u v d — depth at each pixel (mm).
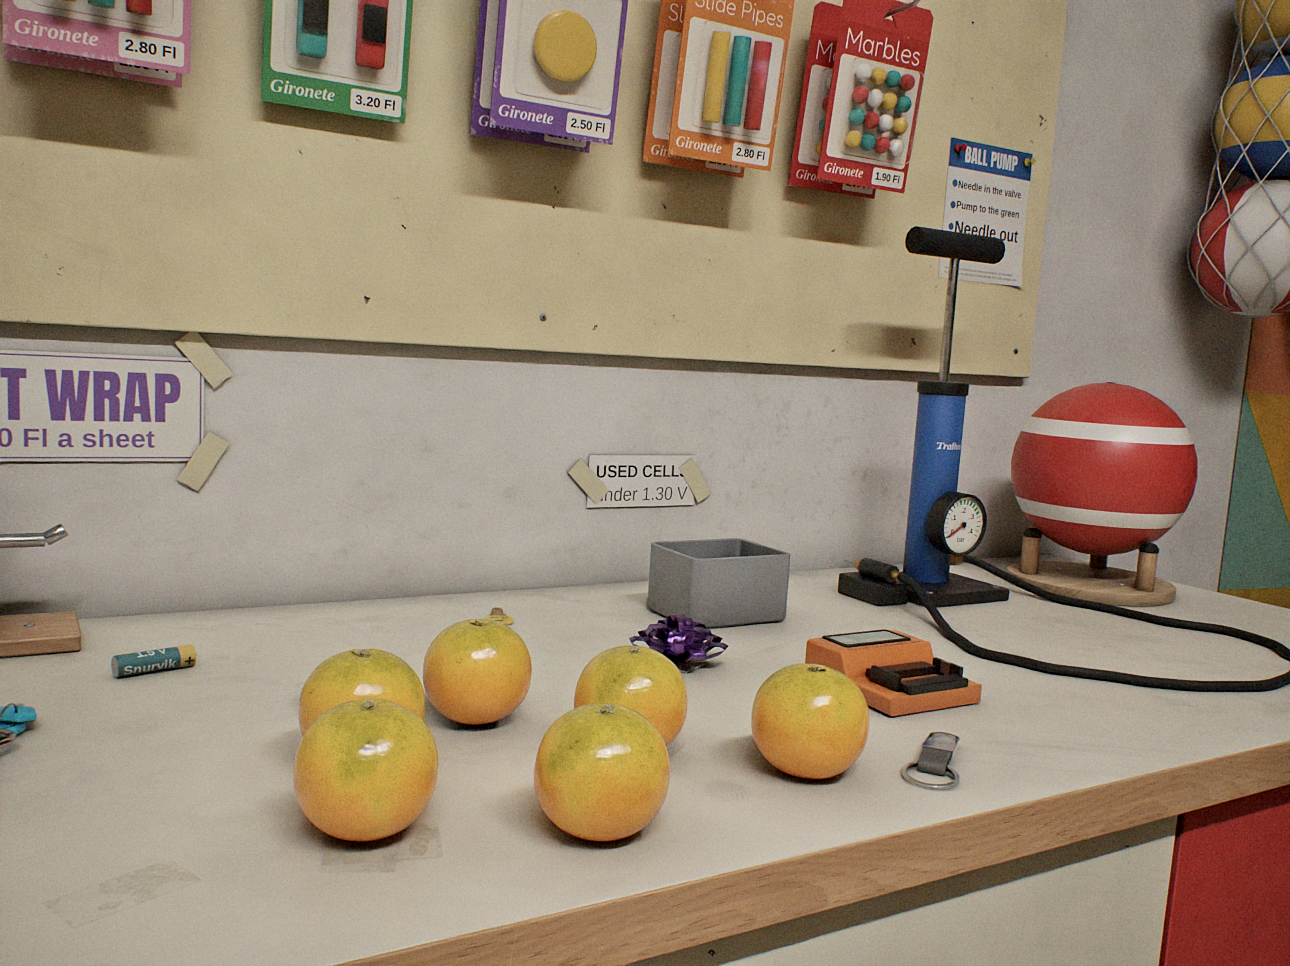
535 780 494
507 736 623
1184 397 1463
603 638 845
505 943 422
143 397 816
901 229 1153
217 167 809
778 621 928
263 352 857
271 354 861
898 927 556
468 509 963
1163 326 1419
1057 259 1300
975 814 553
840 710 565
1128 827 620
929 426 1057
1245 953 734
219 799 518
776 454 1128
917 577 1075
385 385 910
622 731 486
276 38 798
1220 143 1345
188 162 799
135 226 787
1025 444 1129
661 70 955
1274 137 1281
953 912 576
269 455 871
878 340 1158
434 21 875
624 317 1000
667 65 957
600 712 499
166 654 700
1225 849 703
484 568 979
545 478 997
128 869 447
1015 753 644
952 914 576
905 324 1174
